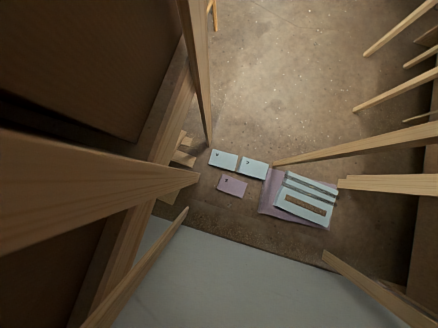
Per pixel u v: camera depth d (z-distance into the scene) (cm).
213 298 31.7
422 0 86.6
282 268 54.9
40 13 6.3
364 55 80.3
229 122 75.0
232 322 27.5
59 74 7.7
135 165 12.2
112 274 16.9
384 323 40.4
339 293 49.3
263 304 34.3
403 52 81.7
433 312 48.6
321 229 68.7
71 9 7.3
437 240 52.9
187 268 38.8
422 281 53.2
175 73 18.1
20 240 5.7
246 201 69.9
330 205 63.5
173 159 70.2
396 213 70.1
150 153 16.9
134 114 14.6
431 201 57.4
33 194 5.6
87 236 13.4
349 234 68.5
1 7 5.3
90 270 15.0
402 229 69.1
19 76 6.3
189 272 37.5
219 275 39.9
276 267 54.2
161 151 19.8
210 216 68.8
